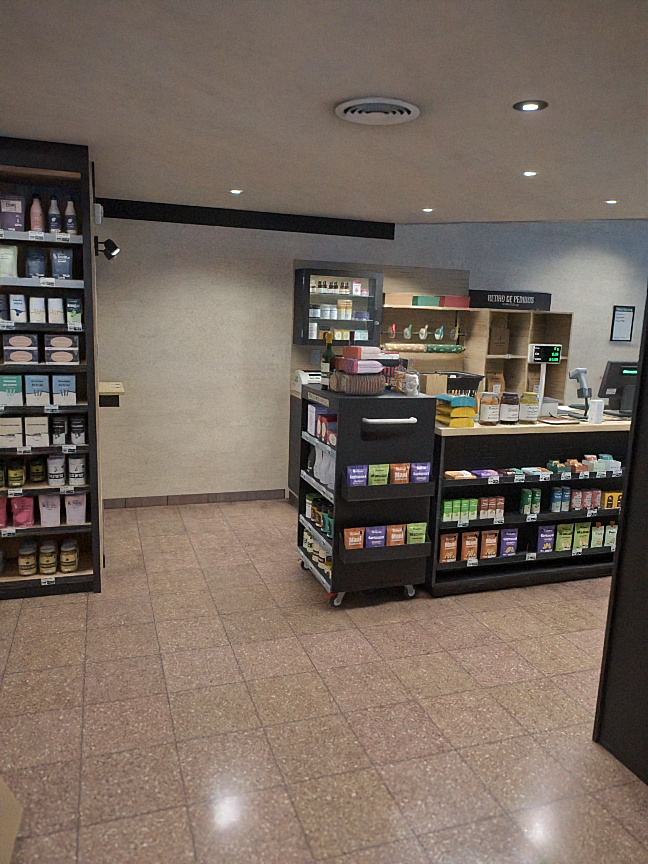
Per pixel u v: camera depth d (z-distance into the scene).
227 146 3.000
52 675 2.683
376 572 3.378
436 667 2.850
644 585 2.150
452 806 2.039
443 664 2.876
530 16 1.620
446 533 3.616
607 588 3.770
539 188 3.691
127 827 1.911
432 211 4.610
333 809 2.009
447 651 2.990
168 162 3.369
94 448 3.329
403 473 3.252
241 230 4.877
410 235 5.317
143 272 4.709
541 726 2.459
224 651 2.921
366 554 3.230
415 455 3.326
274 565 3.938
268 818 1.964
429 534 3.504
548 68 1.947
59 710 2.453
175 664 2.799
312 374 5.072
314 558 3.650
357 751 2.281
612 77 2.000
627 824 1.991
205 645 2.967
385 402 3.217
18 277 3.378
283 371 5.181
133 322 4.749
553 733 2.420
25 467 3.557
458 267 5.508
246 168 3.444
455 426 3.370
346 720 2.454
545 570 3.744
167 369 4.888
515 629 3.228
